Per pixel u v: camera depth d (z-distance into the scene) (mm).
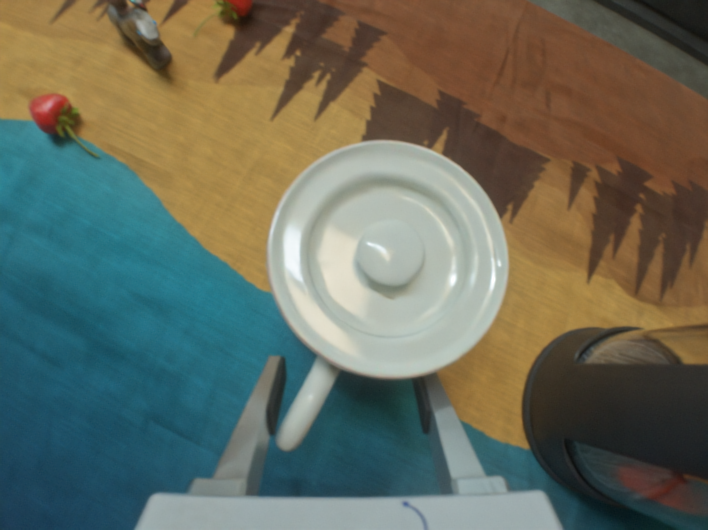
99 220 253
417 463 238
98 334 237
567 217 287
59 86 273
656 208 298
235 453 116
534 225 283
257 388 145
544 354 255
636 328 232
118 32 272
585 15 1348
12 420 220
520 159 295
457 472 110
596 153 303
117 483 219
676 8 1419
